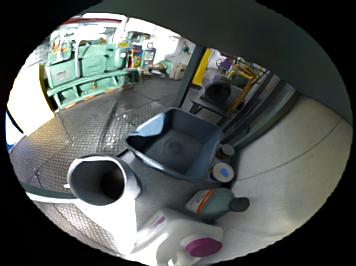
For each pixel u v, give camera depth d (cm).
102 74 79.0
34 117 26.8
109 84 102.1
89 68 61.8
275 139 24.5
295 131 16.5
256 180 20.3
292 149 14.9
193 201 22.0
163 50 188.2
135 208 19.5
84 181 14.1
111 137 60.2
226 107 62.5
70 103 60.6
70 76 49.5
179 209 22.6
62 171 27.6
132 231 11.0
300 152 11.6
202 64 153.2
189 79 35.3
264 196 12.7
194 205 19.2
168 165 35.8
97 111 75.2
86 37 73.9
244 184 23.5
